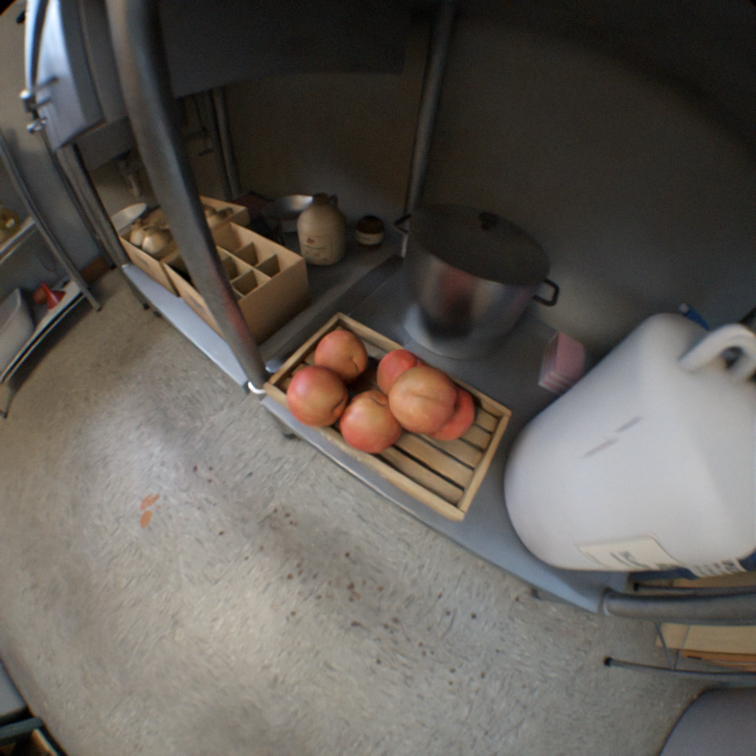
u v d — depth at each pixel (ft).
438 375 1.053
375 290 1.989
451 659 1.419
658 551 0.505
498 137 1.310
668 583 1.585
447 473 1.301
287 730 1.005
